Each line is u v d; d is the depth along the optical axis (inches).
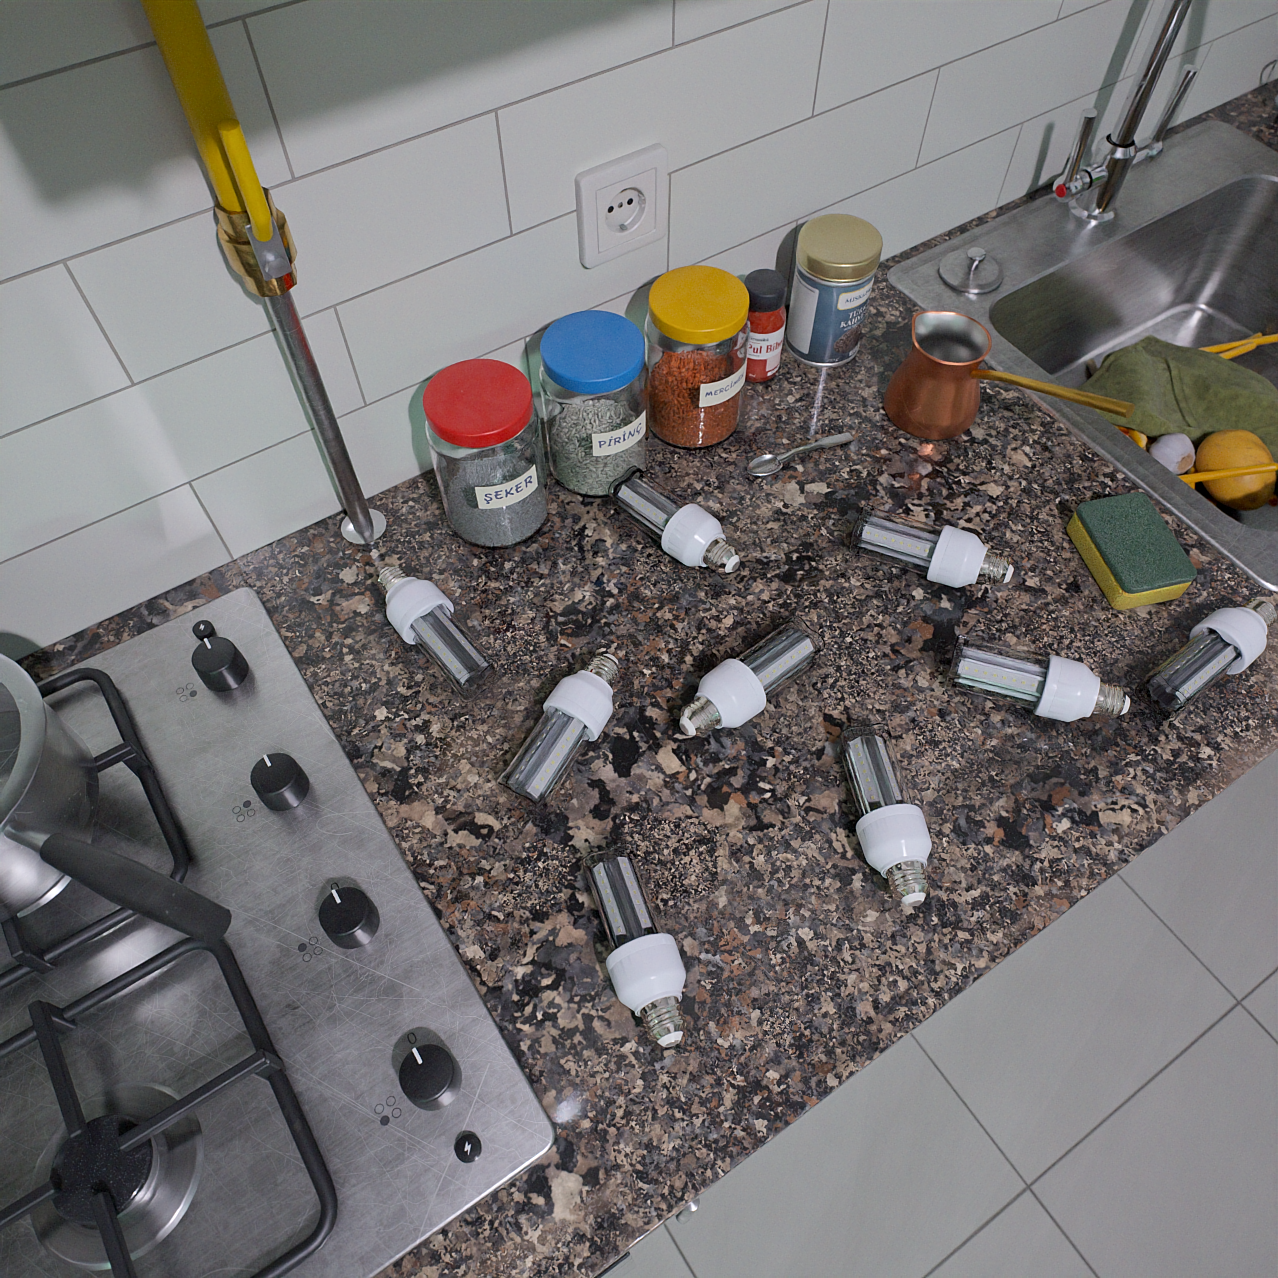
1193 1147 56.59
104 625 32.52
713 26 29.54
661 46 29.03
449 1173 23.84
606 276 34.27
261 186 24.29
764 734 30.42
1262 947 62.62
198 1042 25.42
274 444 31.43
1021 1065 58.88
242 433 30.45
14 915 25.66
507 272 31.75
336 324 29.56
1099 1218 54.70
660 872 28.08
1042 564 33.91
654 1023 24.53
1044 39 38.27
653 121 30.76
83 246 24.01
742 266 37.82
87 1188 22.76
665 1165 24.15
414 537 34.49
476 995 26.05
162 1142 24.19
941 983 26.46
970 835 28.69
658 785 29.51
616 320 32.29
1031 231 43.51
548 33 26.79
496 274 31.57
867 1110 57.57
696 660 31.84
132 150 23.11
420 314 31.02
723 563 32.27
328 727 30.27
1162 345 49.25
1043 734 30.44
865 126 36.16
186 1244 23.06
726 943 27.02
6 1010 25.83
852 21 32.36
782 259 38.84
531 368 35.40
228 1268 22.80
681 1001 26.21
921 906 27.58
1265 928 63.26
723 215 35.33
